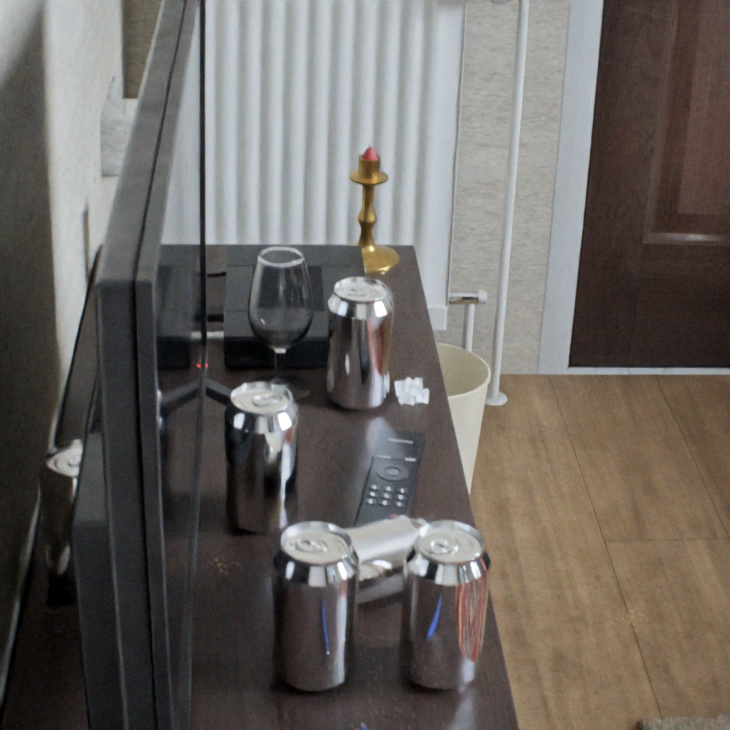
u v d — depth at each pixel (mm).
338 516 1399
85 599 872
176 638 966
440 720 1155
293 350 1627
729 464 2363
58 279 1540
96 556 858
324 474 1461
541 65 2339
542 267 2508
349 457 1490
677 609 2027
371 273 1865
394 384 1622
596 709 1841
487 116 2375
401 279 1853
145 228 762
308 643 1146
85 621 880
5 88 1177
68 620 1244
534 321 2555
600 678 1895
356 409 1565
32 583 1287
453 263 2494
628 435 2433
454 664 1166
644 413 2497
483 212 2454
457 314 2540
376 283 1550
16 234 1256
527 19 2211
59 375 1553
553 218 2466
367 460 1487
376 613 1273
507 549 2143
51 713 1140
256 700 1168
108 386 732
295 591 1127
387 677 1199
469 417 2111
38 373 1398
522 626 1988
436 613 1141
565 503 2252
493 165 2416
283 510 1357
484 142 2396
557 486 2293
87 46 1753
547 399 2527
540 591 2057
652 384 2586
